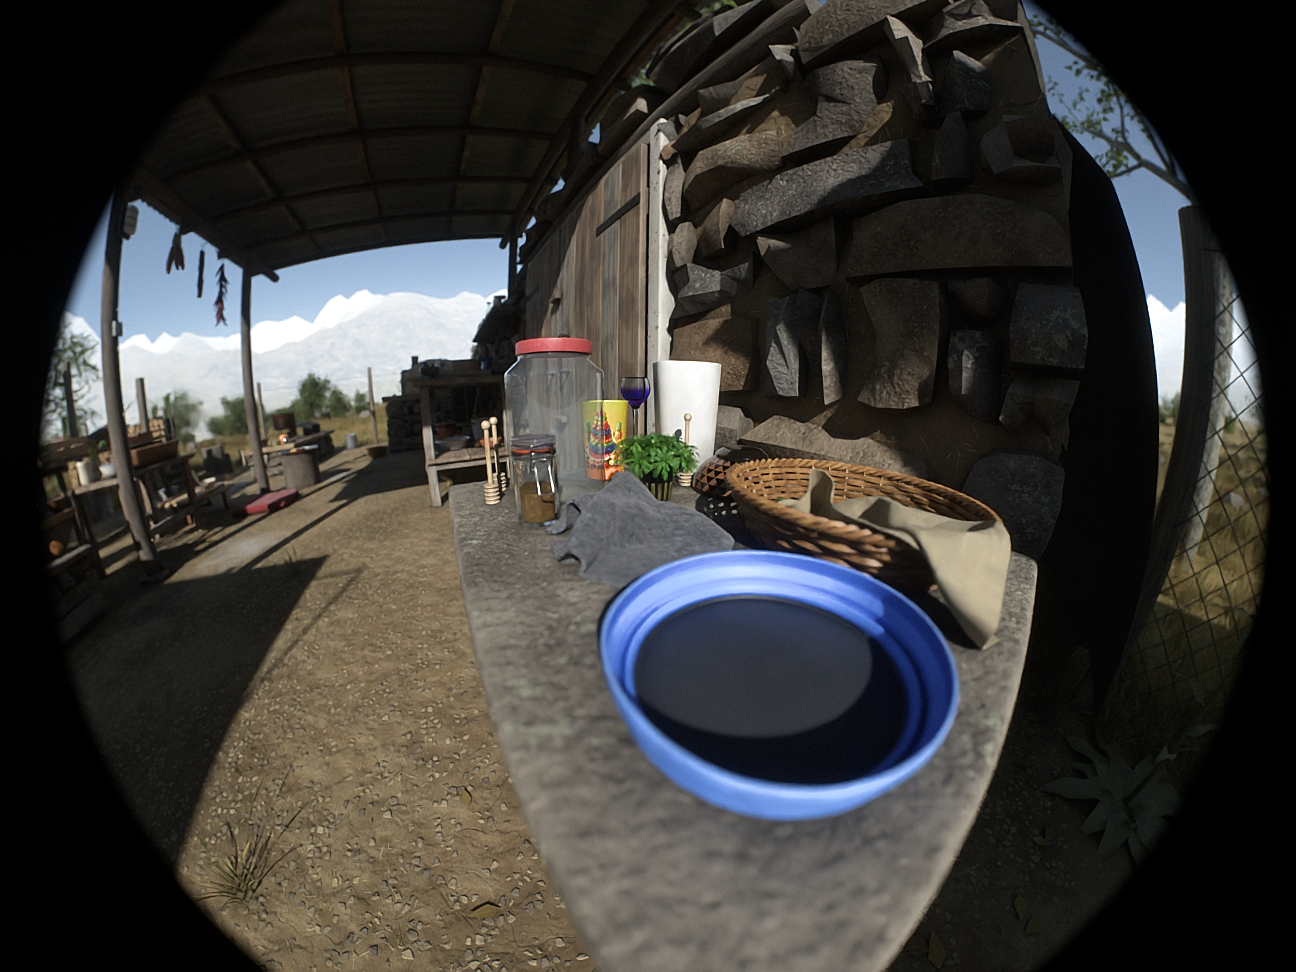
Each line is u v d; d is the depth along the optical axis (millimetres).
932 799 90
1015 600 208
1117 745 318
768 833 93
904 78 273
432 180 1880
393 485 2597
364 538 1575
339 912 211
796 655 181
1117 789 241
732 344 705
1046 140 163
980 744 106
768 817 96
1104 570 521
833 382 532
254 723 469
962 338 335
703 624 216
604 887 75
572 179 1227
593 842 91
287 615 885
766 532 295
